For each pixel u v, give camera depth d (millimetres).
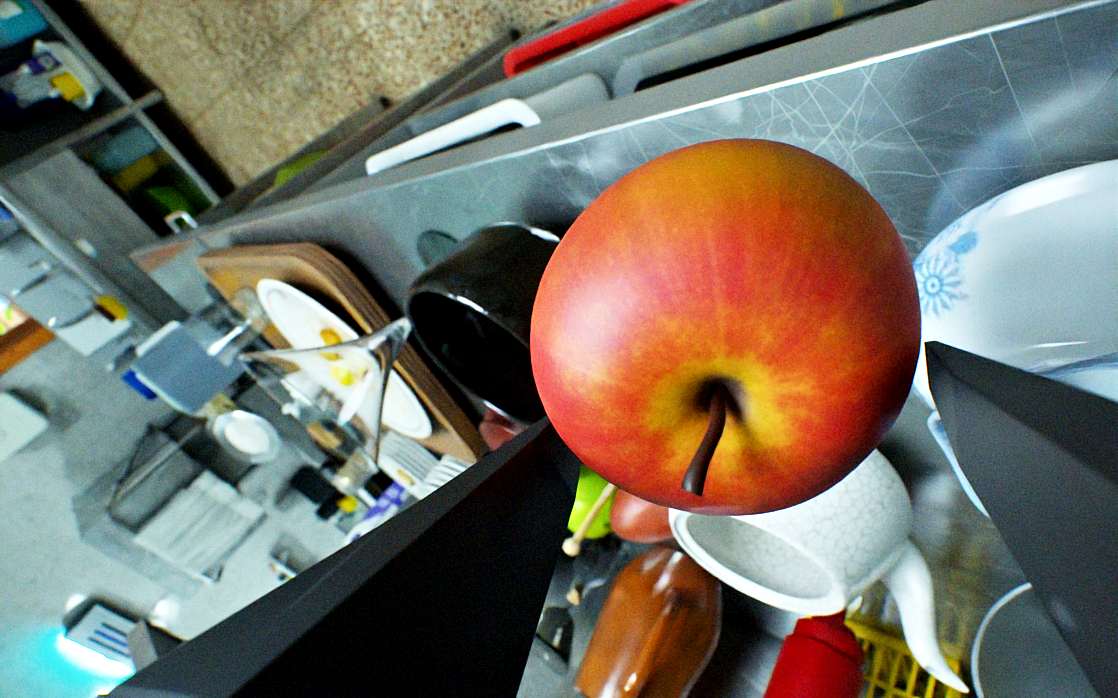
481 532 85
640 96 255
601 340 77
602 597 741
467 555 82
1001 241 146
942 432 165
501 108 555
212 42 2060
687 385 77
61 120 2947
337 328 611
